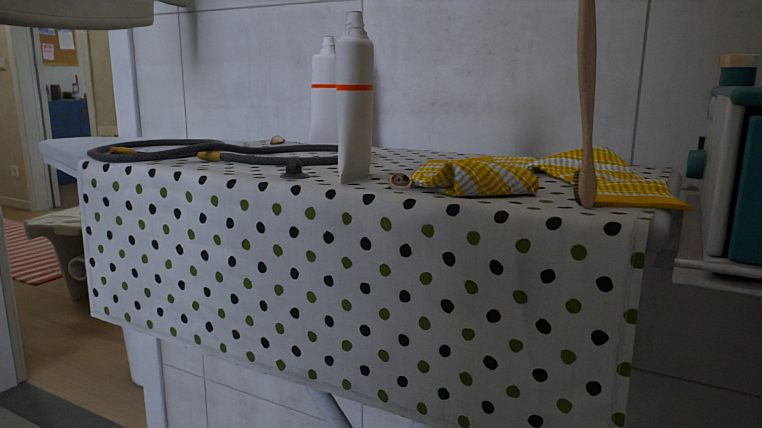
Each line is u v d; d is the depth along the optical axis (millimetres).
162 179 598
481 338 444
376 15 849
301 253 520
